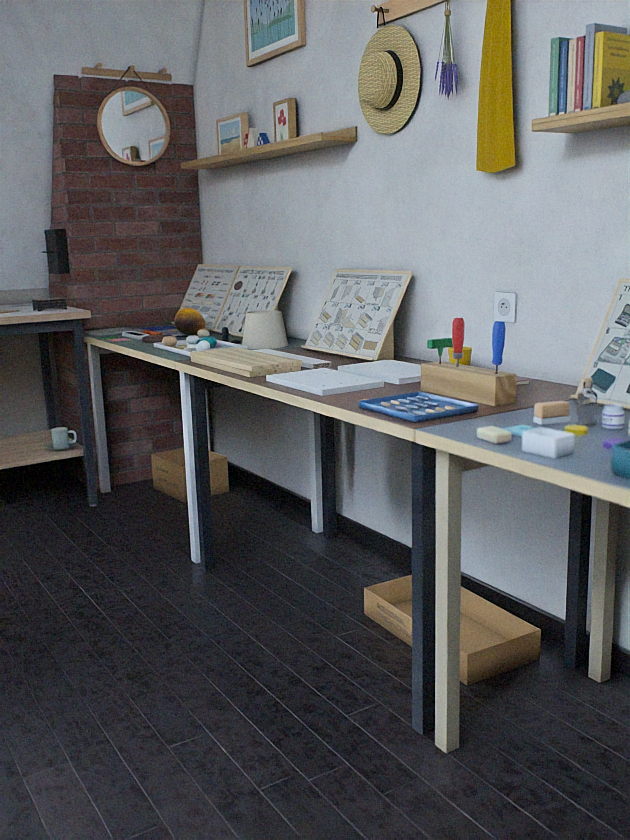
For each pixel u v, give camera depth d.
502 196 2.345
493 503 2.552
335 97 2.958
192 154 3.961
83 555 3.151
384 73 2.580
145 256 3.923
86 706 2.127
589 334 2.154
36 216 3.890
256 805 1.737
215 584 2.852
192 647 2.417
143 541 3.280
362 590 2.770
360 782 1.800
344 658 2.329
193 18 3.731
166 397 4.100
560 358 2.247
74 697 2.170
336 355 2.859
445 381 2.102
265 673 2.261
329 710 2.076
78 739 1.986
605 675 2.171
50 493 3.944
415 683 1.955
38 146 3.711
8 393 4.111
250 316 3.087
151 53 3.726
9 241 3.894
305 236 3.255
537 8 2.151
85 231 3.752
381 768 1.846
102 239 3.800
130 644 2.448
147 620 2.597
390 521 3.032
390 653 2.349
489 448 1.583
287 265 3.402
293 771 1.845
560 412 1.770
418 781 1.798
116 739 1.981
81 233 3.744
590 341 2.154
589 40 1.880
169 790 1.792
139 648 2.420
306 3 3.030
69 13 3.463
